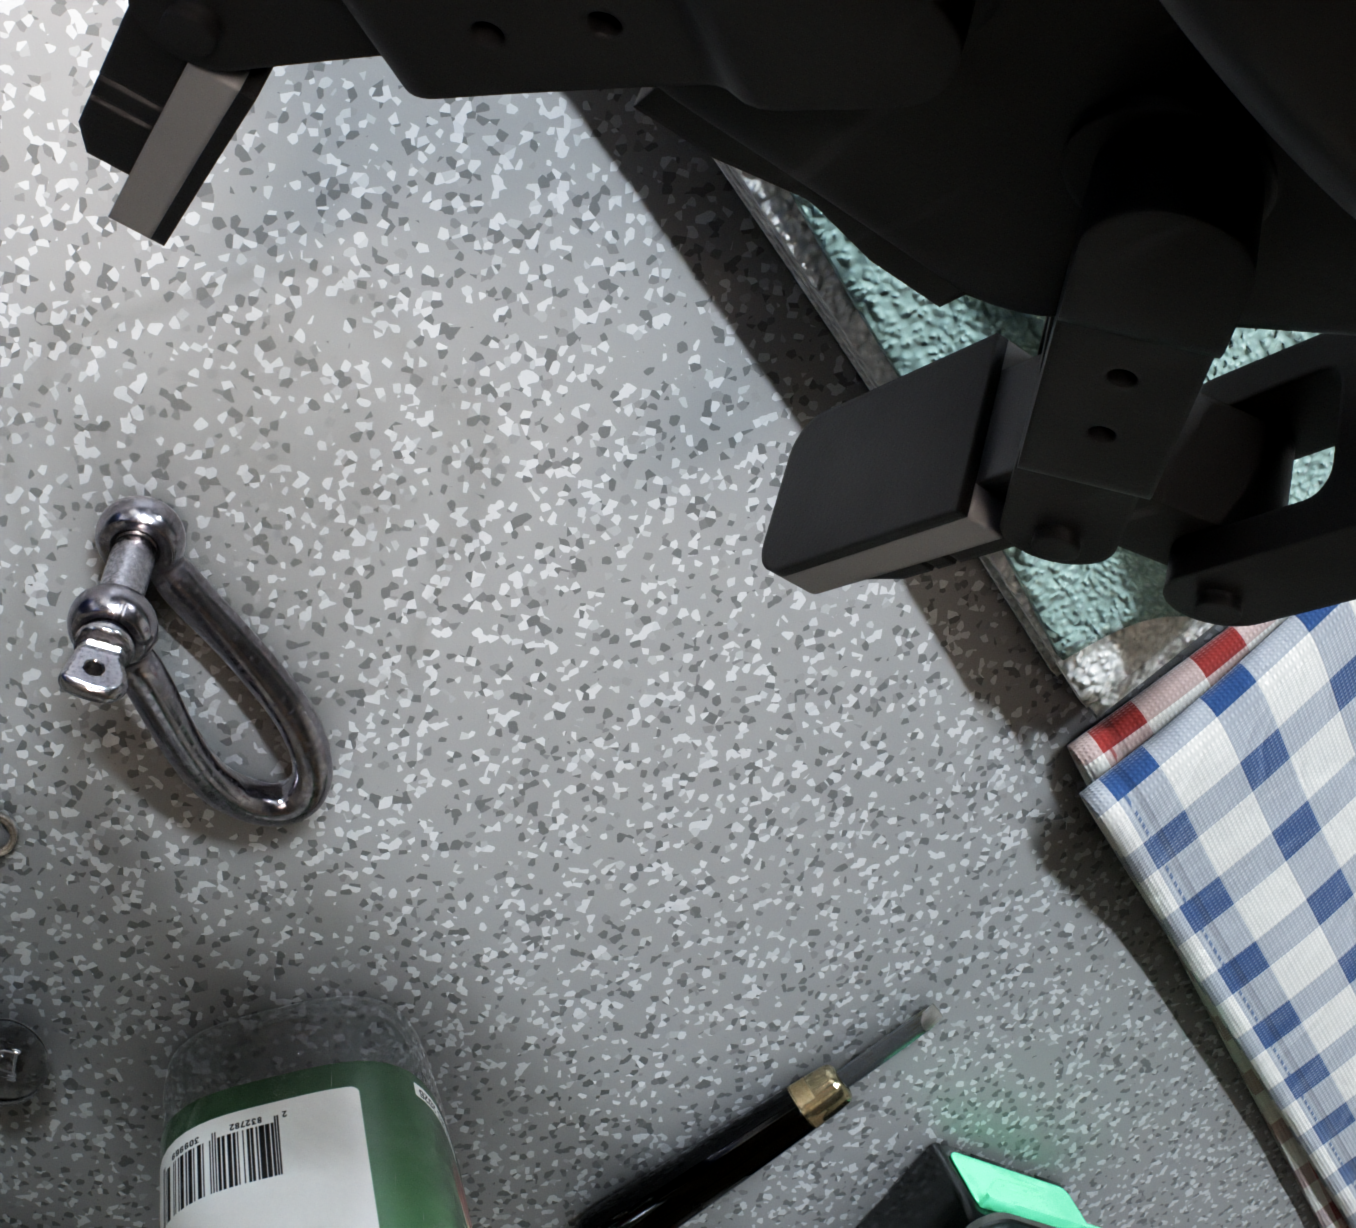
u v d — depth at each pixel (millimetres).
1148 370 115
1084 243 100
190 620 343
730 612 389
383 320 336
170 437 334
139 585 319
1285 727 430
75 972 385
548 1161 453
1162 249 98
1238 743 423
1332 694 433
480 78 106
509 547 366
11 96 295
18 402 322
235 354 330
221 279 323
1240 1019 485
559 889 411
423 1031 420
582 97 326
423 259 332
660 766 403
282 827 382
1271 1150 547
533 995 424
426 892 401
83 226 310
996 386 165
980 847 443
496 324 343
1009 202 112
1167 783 420
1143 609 382
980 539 163
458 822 395
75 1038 393
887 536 169
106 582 315
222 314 326
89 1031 393
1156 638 399
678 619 386
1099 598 380
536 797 397
